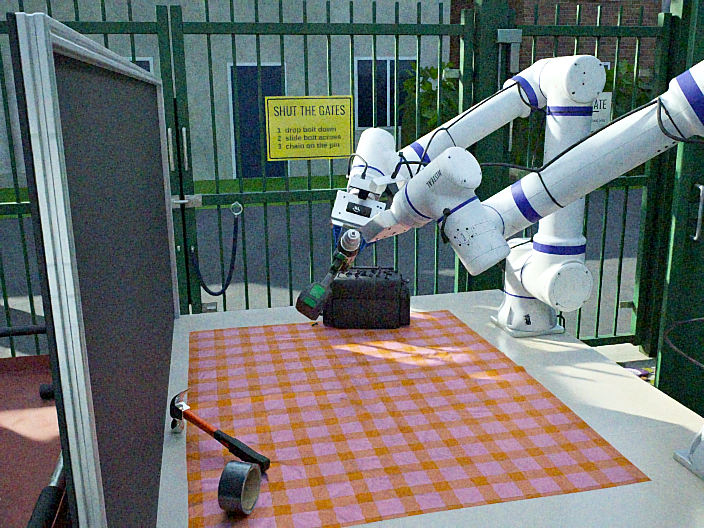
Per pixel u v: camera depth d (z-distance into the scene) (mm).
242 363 2030
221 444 1558
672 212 2592
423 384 1864
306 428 1628
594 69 1886
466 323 2359
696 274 2660
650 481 1386
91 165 789
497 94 2012
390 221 1480
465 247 1363
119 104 1126
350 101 3222
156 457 1366
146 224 1508
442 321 2380
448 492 1358
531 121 3452
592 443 1539
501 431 1600
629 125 1303
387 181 1514
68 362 554
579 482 1386
